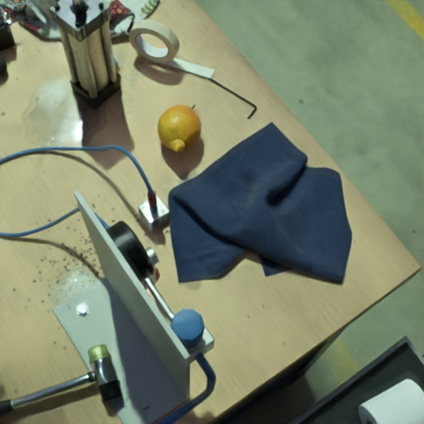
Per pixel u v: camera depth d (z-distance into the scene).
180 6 1.098
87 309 0.875
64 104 1.012
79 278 0.899
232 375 0.853
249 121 1.009
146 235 0.929
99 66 0.944
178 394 0.835
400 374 0.986
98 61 0.933
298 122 1.011
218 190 0.955
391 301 1.813
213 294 0.897
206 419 0.829
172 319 0.658
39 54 1.050
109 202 0.947
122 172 0.968
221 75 1.042
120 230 0.668
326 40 2.172
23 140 0.985
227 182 0.962
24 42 1.059
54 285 0.895
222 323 0.881
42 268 0.904
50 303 0.884
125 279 0.666
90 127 0.997
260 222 0.895
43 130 0.993
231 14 2.204
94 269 0.906
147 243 0.924
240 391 0.844
